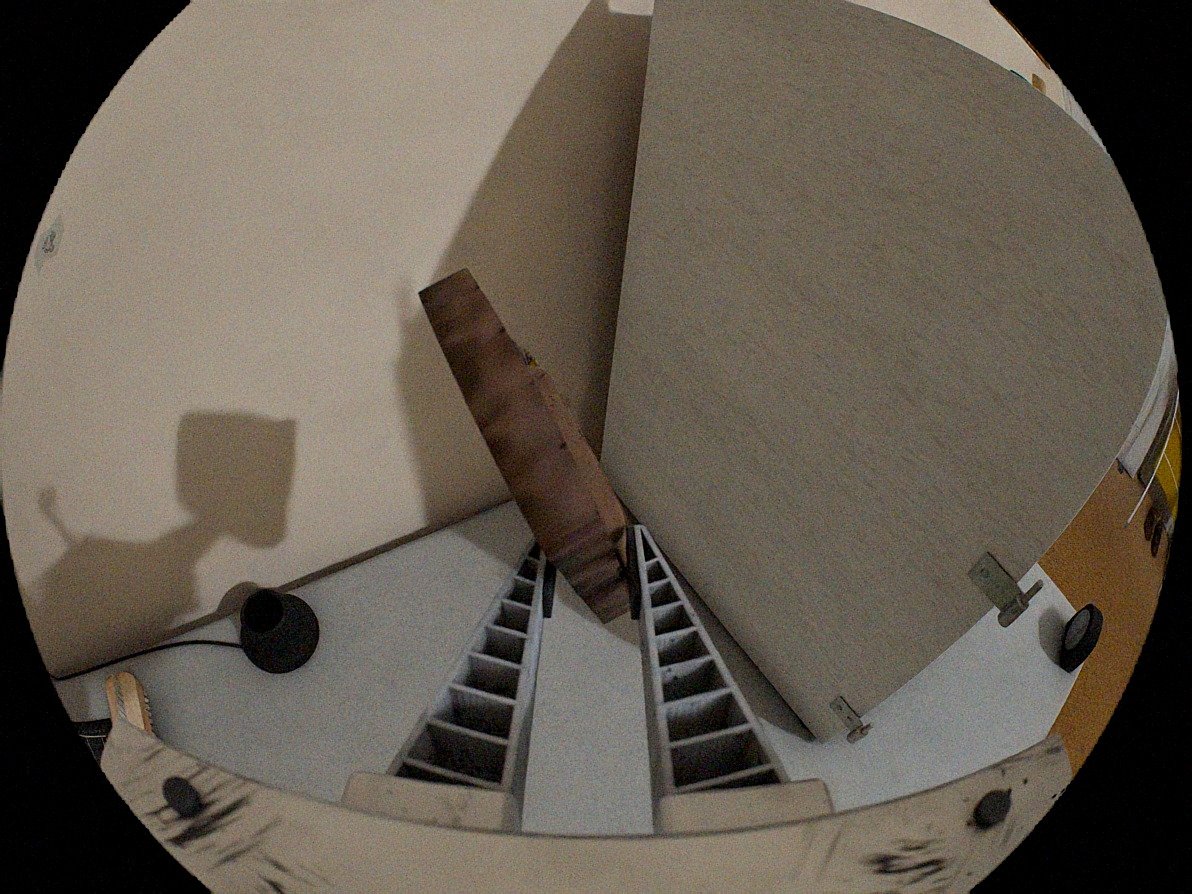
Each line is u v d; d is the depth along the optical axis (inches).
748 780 3.01
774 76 9.73
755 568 16.47
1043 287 6.73
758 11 9.12
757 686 17.85
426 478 21.19
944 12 18.07
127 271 10.07
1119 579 52.93
